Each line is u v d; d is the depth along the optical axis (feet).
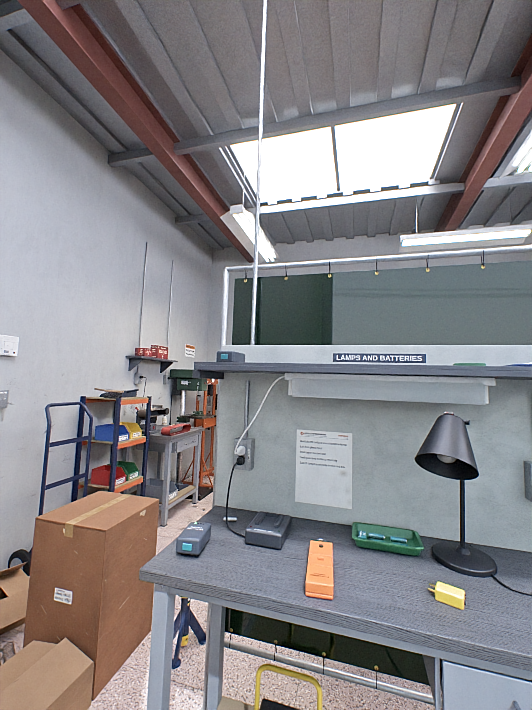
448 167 10.479
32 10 5.529
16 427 7.530
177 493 11.009
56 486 7.755
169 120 8.907
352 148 10.043
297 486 4.106
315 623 2.532
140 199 11.751
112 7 6.263
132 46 6.987
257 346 4.444
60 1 5.829
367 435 3.941
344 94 7.829
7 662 4.486
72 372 8.998
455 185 11.011
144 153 9.830
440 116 8.755
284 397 4.269
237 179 11.261
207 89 7.959
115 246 10.558
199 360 16.207
